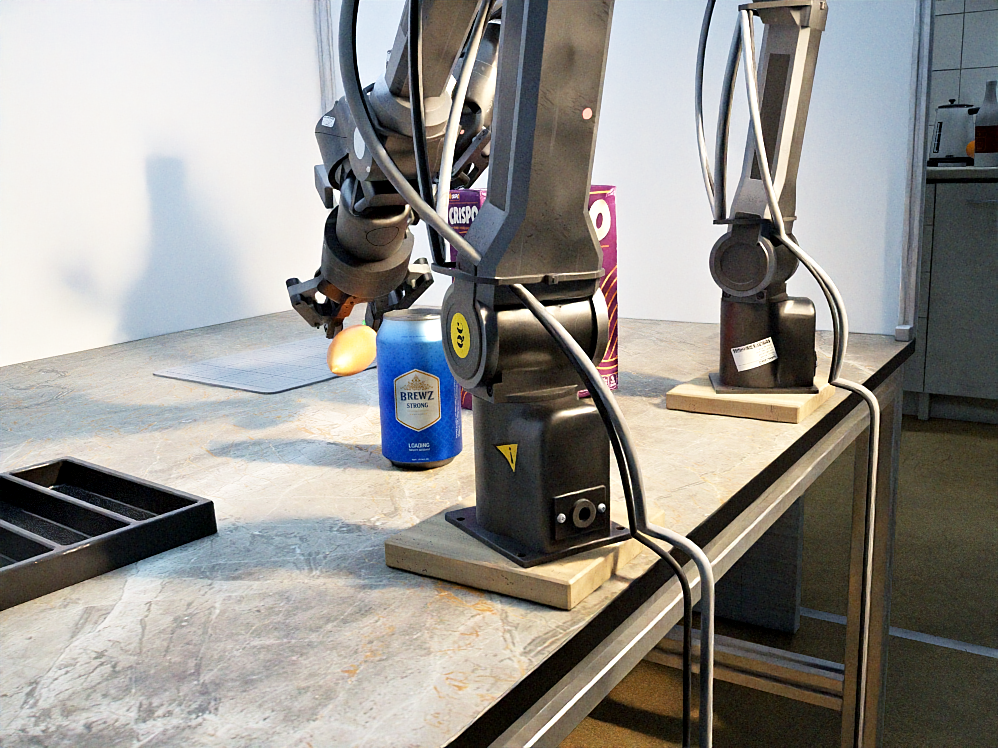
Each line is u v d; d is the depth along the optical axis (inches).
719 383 37.28
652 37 54.39
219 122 59.84
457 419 30.71
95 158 52.92
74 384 44.66
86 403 40.86
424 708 17.12
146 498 27.24
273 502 27.98
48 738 16.53
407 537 23.20
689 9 52.98
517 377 22.02
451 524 23.95
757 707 66.86
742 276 35.32
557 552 21.64
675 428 34.38
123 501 28.04
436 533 23.40
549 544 21.56
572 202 20.97
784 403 34.62
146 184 55.80
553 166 20.37
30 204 50.02
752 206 34.75
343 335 35.35
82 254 52.77
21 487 27.62
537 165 20.19
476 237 21.31
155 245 56.69
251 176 62.39
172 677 18.42
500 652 19.01
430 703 17.28
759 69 34.35
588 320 22.28
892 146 48.82
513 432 21.88
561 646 19.33
